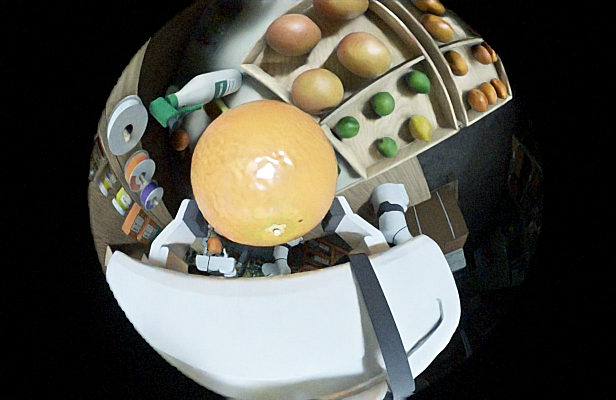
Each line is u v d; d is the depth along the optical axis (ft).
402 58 0.491
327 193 0.176
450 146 3.142
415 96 0.668
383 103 0.673
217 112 0.911
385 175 1.766
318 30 0.373
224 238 3.962
